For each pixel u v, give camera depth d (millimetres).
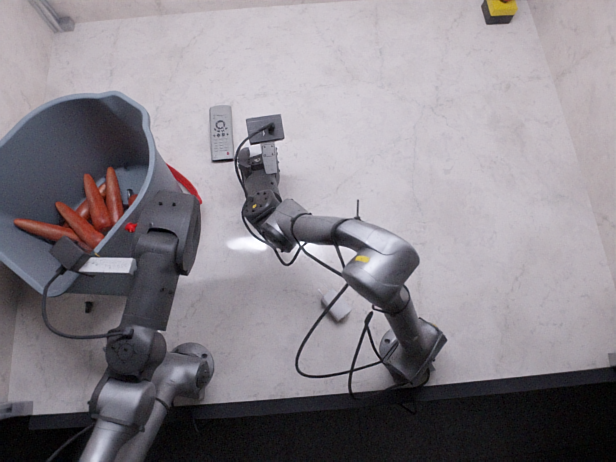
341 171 946
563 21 951
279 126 713
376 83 1014
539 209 914
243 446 1526
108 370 530
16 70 911
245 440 1532
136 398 508
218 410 803
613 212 850
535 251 886
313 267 881
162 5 1054
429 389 810
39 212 837
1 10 867
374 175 942
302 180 940
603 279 867
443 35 1056
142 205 678
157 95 1011
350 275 433
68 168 840
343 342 836
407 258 432
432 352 688
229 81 1020
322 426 1544
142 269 556
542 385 809
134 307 540
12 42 901
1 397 790
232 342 838
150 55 1047
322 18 1075
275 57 1040
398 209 918
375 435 1533
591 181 909
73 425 796
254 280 874
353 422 1547
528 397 1564
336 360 825
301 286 870
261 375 818
